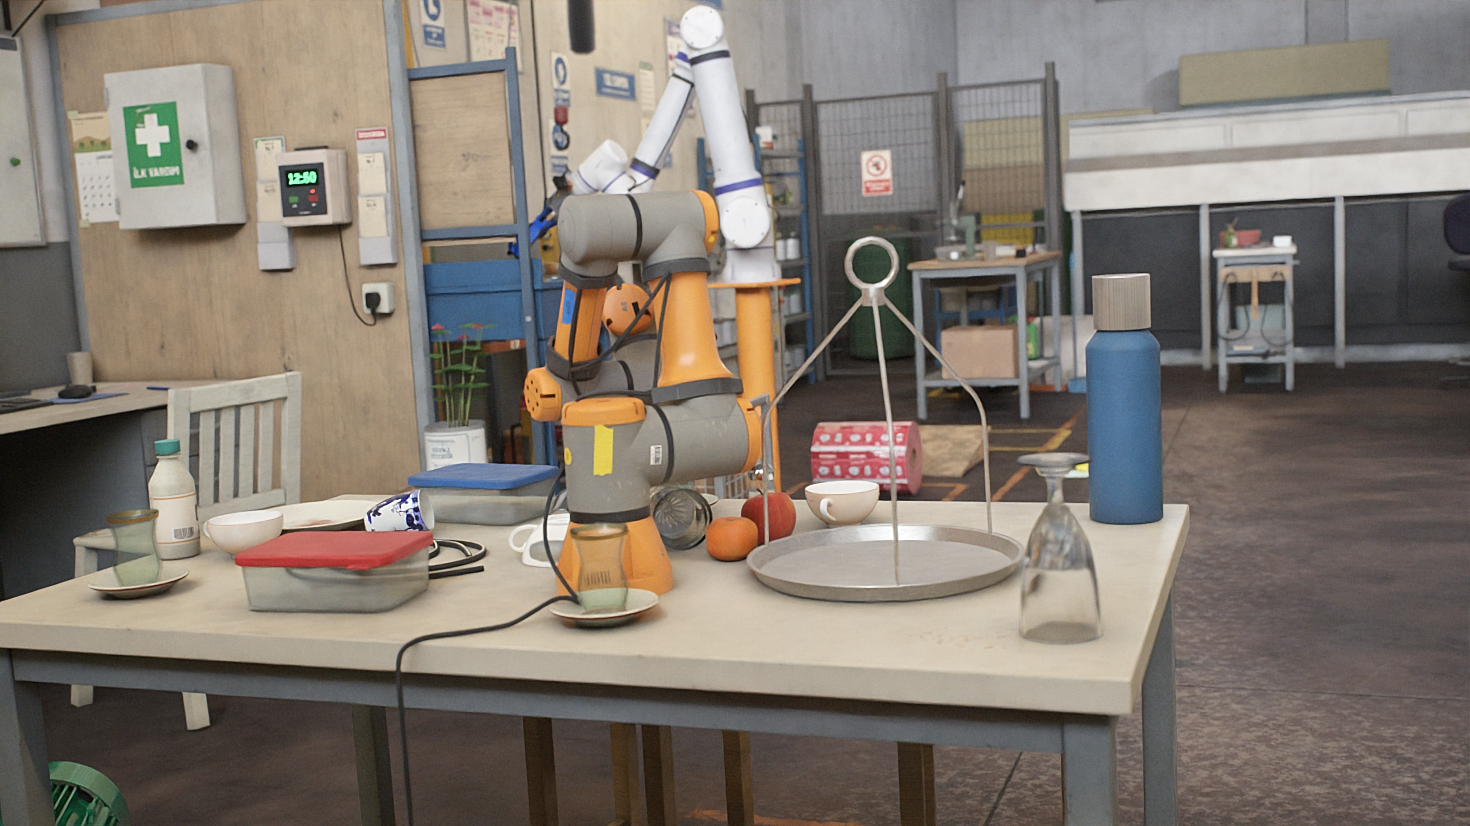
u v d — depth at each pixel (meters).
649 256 1.657
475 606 1.588
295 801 3.093
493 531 1.995
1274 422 7.580
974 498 5.992
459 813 2.978
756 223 4.678
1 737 1.696
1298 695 3.405
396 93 4.264
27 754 1.700
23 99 4.558
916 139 15.500
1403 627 3.890
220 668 1.578
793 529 1.809
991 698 1.265
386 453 4.436
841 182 12.901
